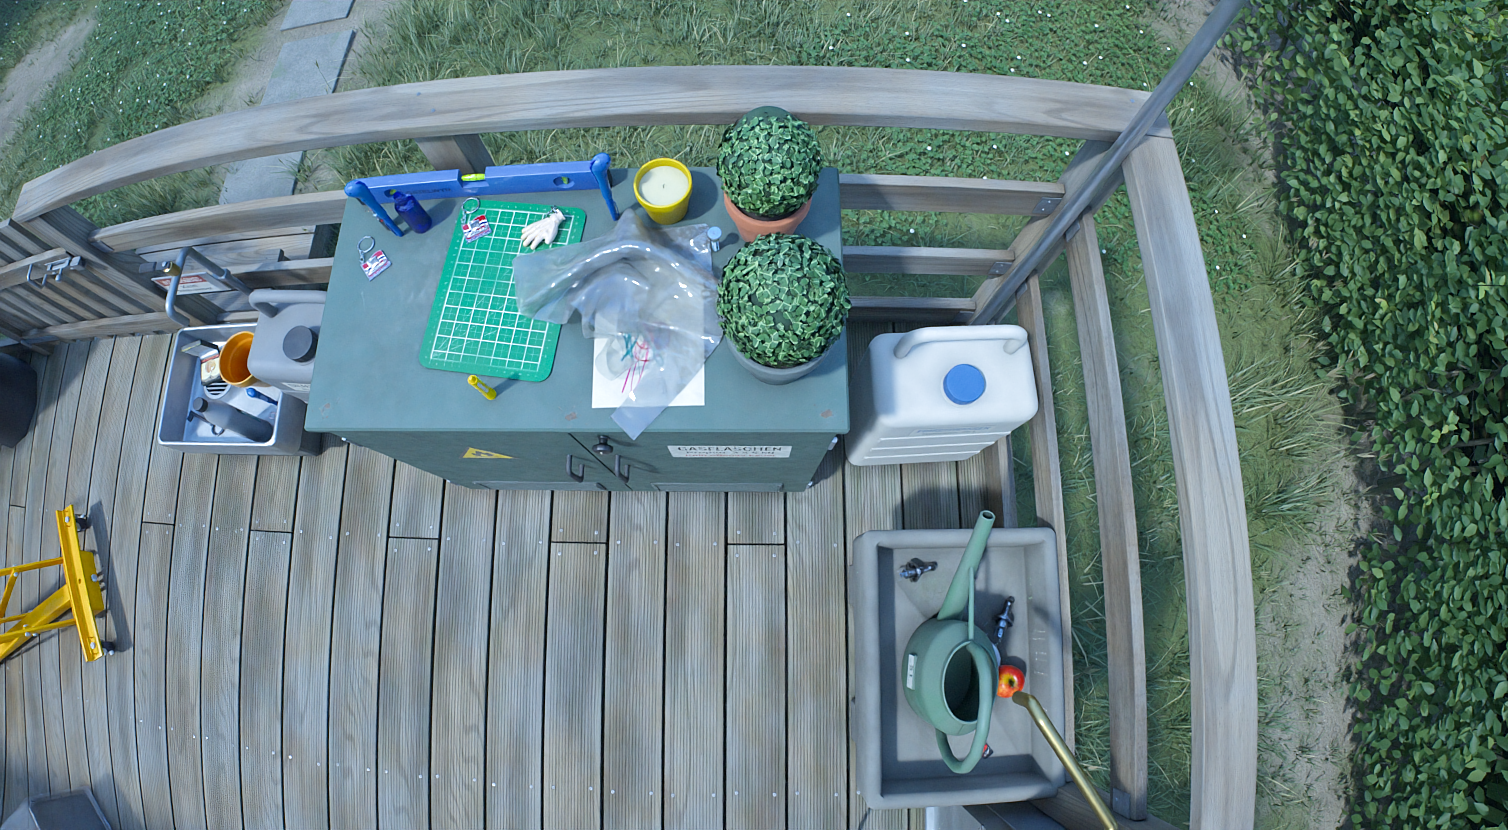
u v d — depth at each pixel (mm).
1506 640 1389
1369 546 2158
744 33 2676
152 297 1508
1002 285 1469
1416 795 1479
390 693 1619
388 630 1657
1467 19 1273
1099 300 1153
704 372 1041
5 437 1699
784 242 806
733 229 1097
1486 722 1246
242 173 2547
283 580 1684
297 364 1319
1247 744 755
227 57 2768
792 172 876
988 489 1729
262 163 2556
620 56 2605
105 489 1739
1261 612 2108
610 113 969
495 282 1074
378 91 987
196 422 1652
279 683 1619
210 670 1620
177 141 981
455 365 1041
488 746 1593
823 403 1029
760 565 1699
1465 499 1909
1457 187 1502
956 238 2442
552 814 1556
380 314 1066
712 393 1033
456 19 2622
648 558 1704
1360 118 1775
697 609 1674
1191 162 2505
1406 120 1574
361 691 1619
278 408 1558
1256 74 2617
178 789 1532
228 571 1687
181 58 2704
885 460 1658
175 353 1600
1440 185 1546
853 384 1550
